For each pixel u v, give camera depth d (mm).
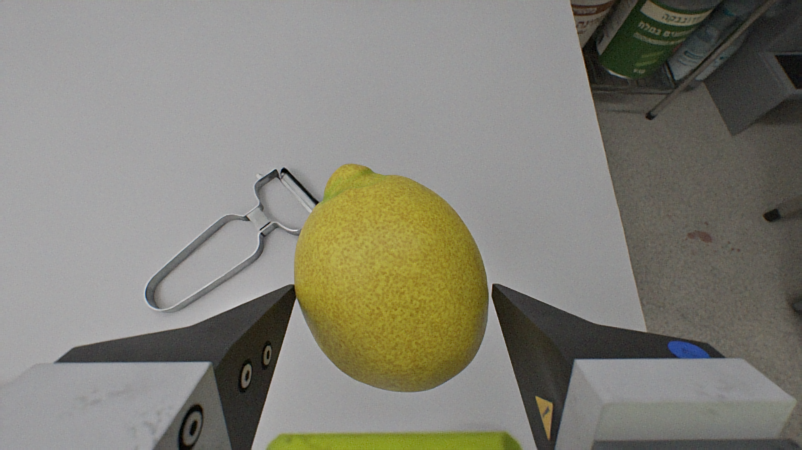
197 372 71
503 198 334
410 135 361
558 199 335
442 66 400
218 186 332
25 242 305
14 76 379
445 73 396
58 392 67
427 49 410
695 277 1068
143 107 367
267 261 304
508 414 261
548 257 311
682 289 1052
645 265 1080
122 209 320
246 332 91
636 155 1242
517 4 446
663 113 1322
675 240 1115
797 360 979
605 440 68
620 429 67
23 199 322
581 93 389
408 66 399
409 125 366
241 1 435
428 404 263
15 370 265
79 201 322
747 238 1124
